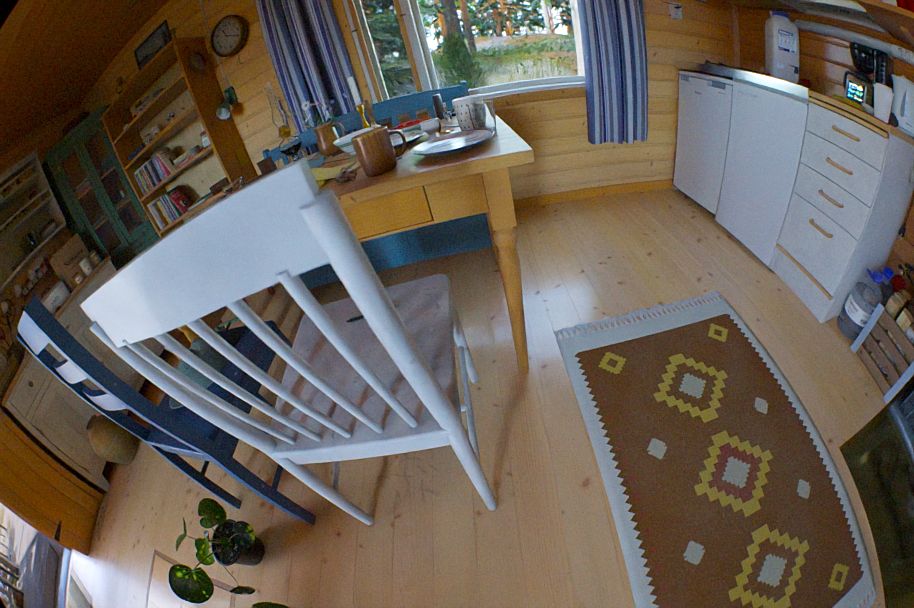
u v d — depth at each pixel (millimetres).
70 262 943
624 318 1140
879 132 295
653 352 998
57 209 804
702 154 1400
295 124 1402
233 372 691
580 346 1095
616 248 1480
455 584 622
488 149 584
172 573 384
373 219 668
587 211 1809
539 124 1634
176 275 186
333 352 667
